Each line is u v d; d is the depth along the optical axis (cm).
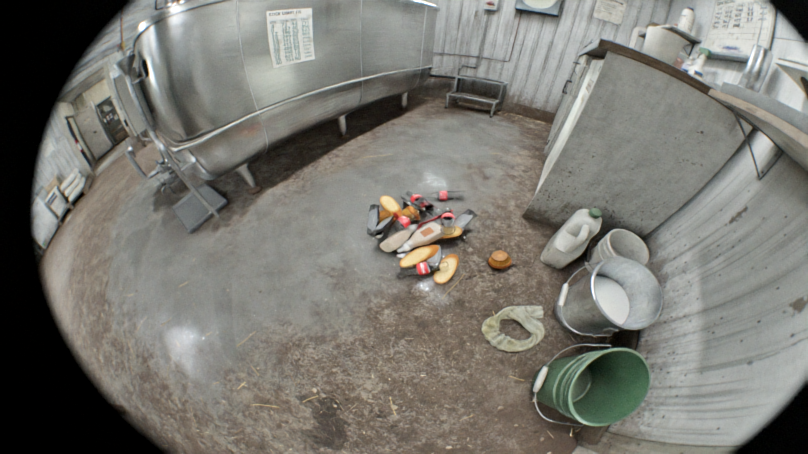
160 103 31.9
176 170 51.1
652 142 53.5
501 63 171.9
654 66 35.5
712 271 39.5
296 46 58.7
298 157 126.4
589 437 29.3
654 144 53.6
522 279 81.1
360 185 111.0
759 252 24.7
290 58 61.0
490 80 180.0
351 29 73.0
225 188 101.0
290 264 75.4
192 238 73.9
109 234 54.1
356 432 34.5
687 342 33.6
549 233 98.9
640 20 82.7
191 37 21.7
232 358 43.2
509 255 88.7
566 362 47.1
